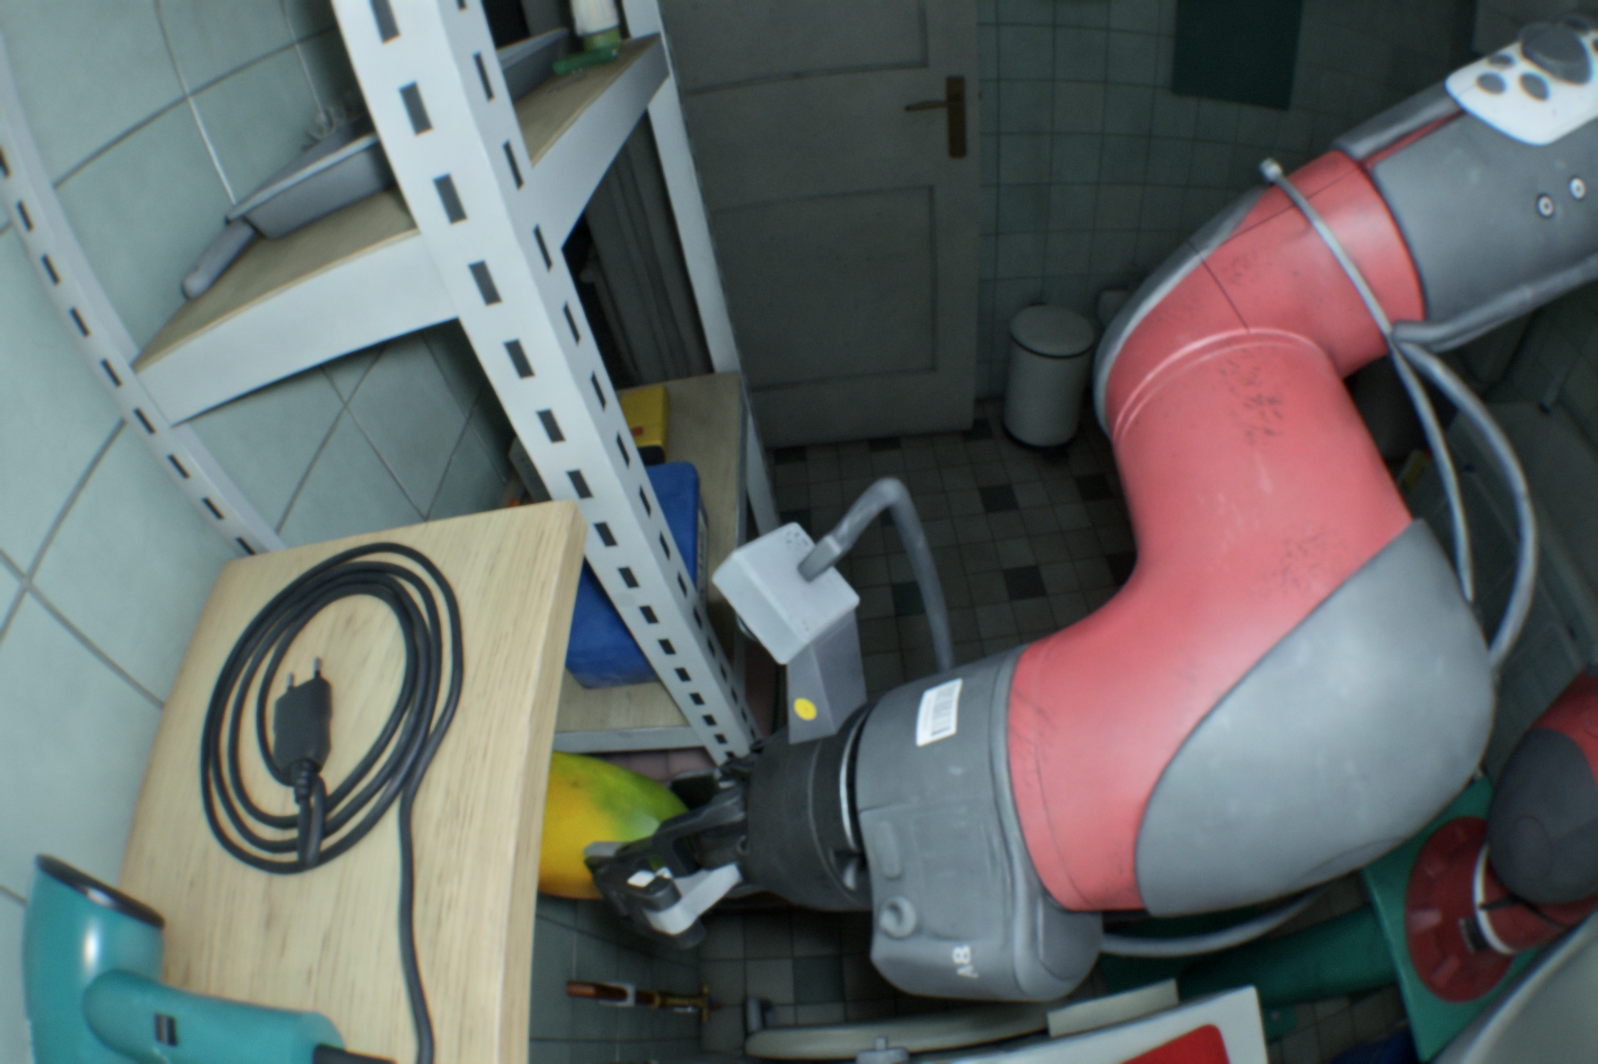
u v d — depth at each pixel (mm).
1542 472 1181
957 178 1452
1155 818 127
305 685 239
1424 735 94
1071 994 1065
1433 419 144
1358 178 140
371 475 502
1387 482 130
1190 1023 395
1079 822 142
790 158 1415
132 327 239
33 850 132
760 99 1299
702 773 327
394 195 264
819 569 212
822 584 221
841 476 2028
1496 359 1325
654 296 1740
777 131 1361
